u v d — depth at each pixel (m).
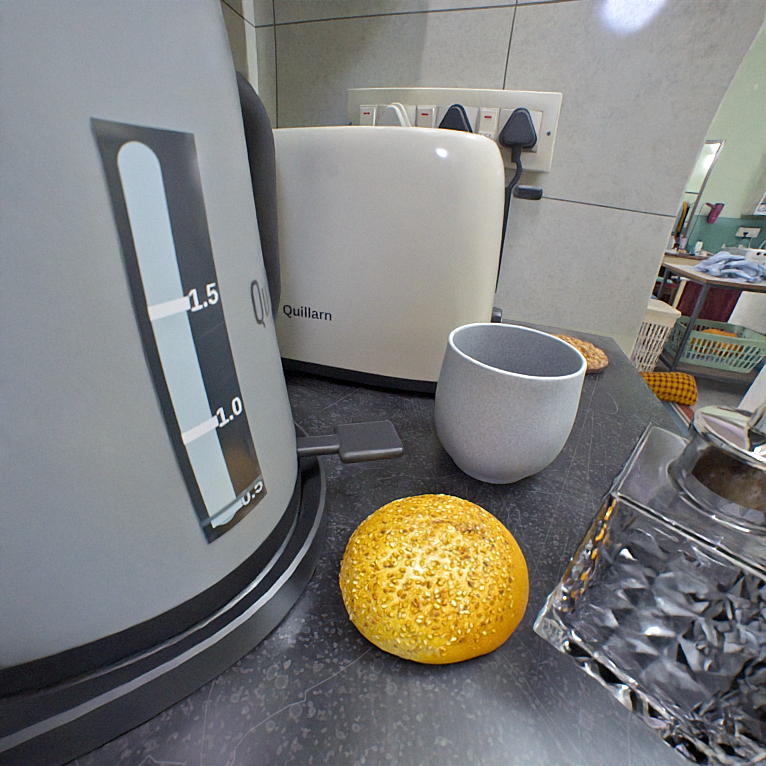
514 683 0.114
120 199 0.068
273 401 0.131
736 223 3.389
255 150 0.187
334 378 0.304
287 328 0.291
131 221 0.071
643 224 0.401
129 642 0.097
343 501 0.192
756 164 3.168
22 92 0.055
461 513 0.142
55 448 0.072
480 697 0.110
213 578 0.111
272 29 0.417
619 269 0.432
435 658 0.110
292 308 0.282
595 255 0.434
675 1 0.318
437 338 0.265
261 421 0.122
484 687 0.113
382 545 0.130
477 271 0.248
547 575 0.154
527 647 0.125
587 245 0.432
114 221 0.068
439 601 0.112
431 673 0.117
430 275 0.246
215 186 0.089
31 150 0.057
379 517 0.147
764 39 2.872
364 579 0.124
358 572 0.127
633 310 0.447
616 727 0.105
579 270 0.448
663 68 0.336
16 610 0.080
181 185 0.078
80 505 0.078
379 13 0.381
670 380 1.982
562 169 0.403
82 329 0.069
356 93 0.400
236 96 0.099
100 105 0.062
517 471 0.187
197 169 0.082
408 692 0.111
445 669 0.118
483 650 0.113
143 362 0.080
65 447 0.073
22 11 0.054
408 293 0.254
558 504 0.194
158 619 0.100
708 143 3.161
